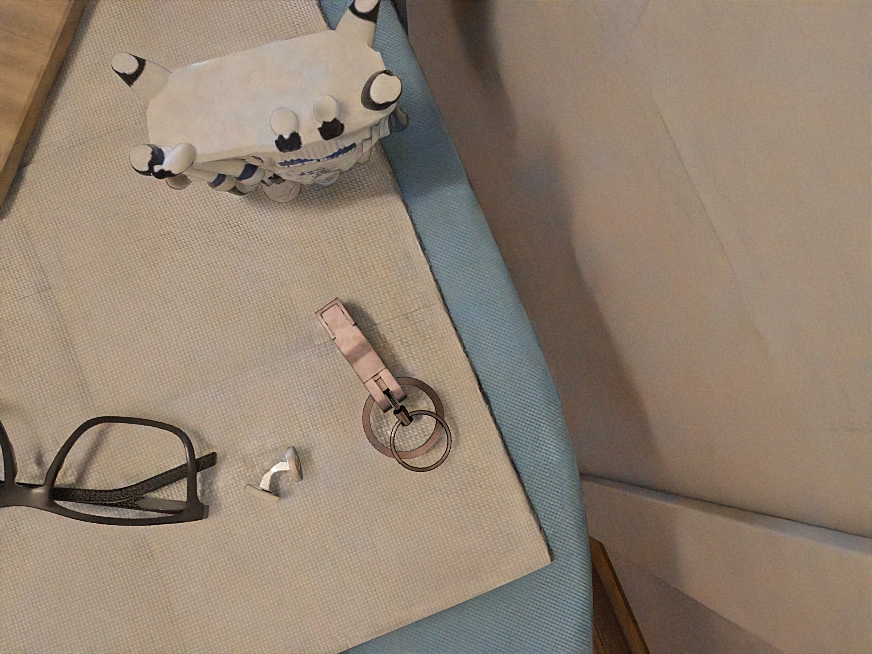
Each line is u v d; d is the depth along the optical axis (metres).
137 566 0.395
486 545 0.395
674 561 0.609
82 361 0.406
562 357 0.785
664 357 0.484
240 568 0.394
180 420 0.403
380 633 0.391
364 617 0.391
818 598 0.364
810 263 0.285
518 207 0.707
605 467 0.797
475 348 0.409
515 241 0.780
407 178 0.418
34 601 0.393
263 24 0.425
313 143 0.315
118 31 0.424
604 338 0.602
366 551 0.395
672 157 0.360
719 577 0.507
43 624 0.392
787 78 0.255
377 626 0.391
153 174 0.310
